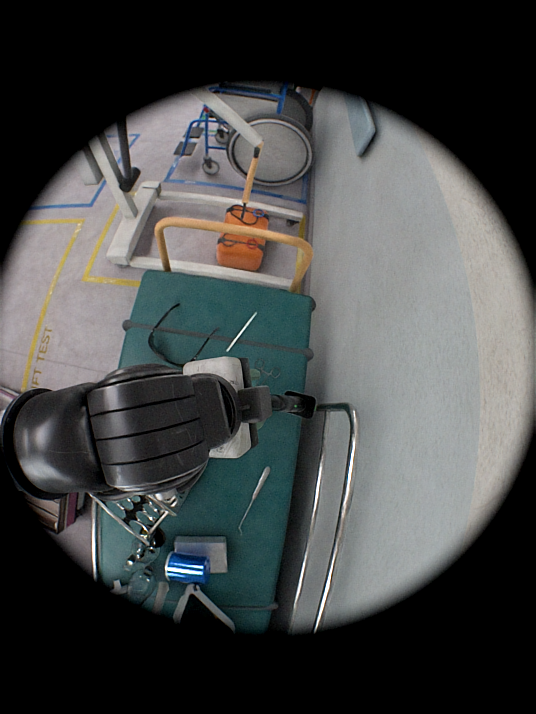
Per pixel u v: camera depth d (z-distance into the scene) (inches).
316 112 72.25
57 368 45.58
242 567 23.45
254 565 23.71
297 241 24.75
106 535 21.60
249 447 9.47
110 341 48.99
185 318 28.25
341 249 37.95
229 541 23.98
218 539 23.00
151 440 4.77
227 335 28.66
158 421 4.94
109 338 49.07
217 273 50.83
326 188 50.02
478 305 12.34
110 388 4.72
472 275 12.83
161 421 4.98
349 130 36.77
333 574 16.10
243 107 40.89
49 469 4.51
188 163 62.14
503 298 10.39
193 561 18.98
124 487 4.55
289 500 26.21
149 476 4.59
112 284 51.40
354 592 17.28
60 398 5.10
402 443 18.06
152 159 60.73
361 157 31.40
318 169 59.70
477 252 12.28
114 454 4.58
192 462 5.26
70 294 49.15
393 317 22.28
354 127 29.94
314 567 26.61
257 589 23.00
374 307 26.14
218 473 25.49
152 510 23.36
